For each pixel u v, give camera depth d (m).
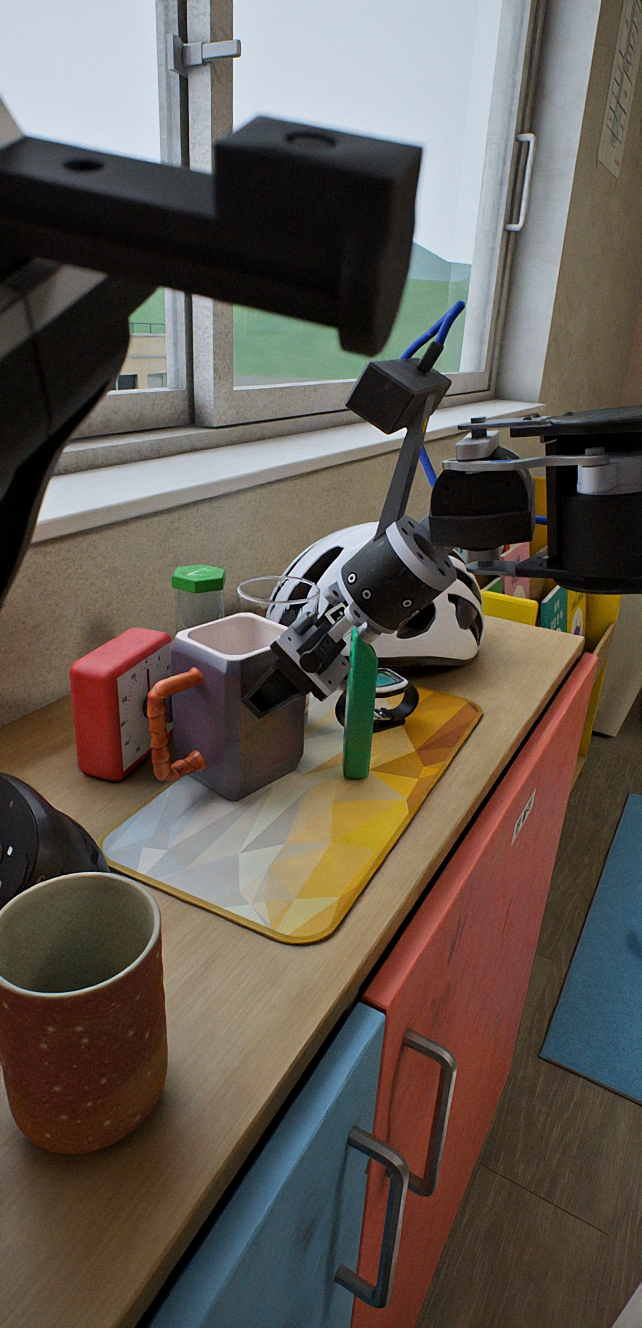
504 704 0.723
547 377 1.968
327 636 0.456
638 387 2.972
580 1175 1.106
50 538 0.631
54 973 0.343
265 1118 0.345
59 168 0.062
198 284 0.063
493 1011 0.824
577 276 1.990
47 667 0.687
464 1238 1.022
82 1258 0.283
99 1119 0.302
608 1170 1.114
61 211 0.062
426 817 0.549
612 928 1.563
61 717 0.659
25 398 0.074
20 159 0.063
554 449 0.403
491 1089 1.005
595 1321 0.942
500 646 0.857
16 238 0.065
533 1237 1.027
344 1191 0.426
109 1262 0.282
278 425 1.138
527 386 1.952
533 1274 0.986
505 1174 1.102
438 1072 0.606
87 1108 0.297
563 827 1.891
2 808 0.440
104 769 0.563
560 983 1.433
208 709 0.526
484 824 0.577
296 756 0.578
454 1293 0.963
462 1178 0.953
